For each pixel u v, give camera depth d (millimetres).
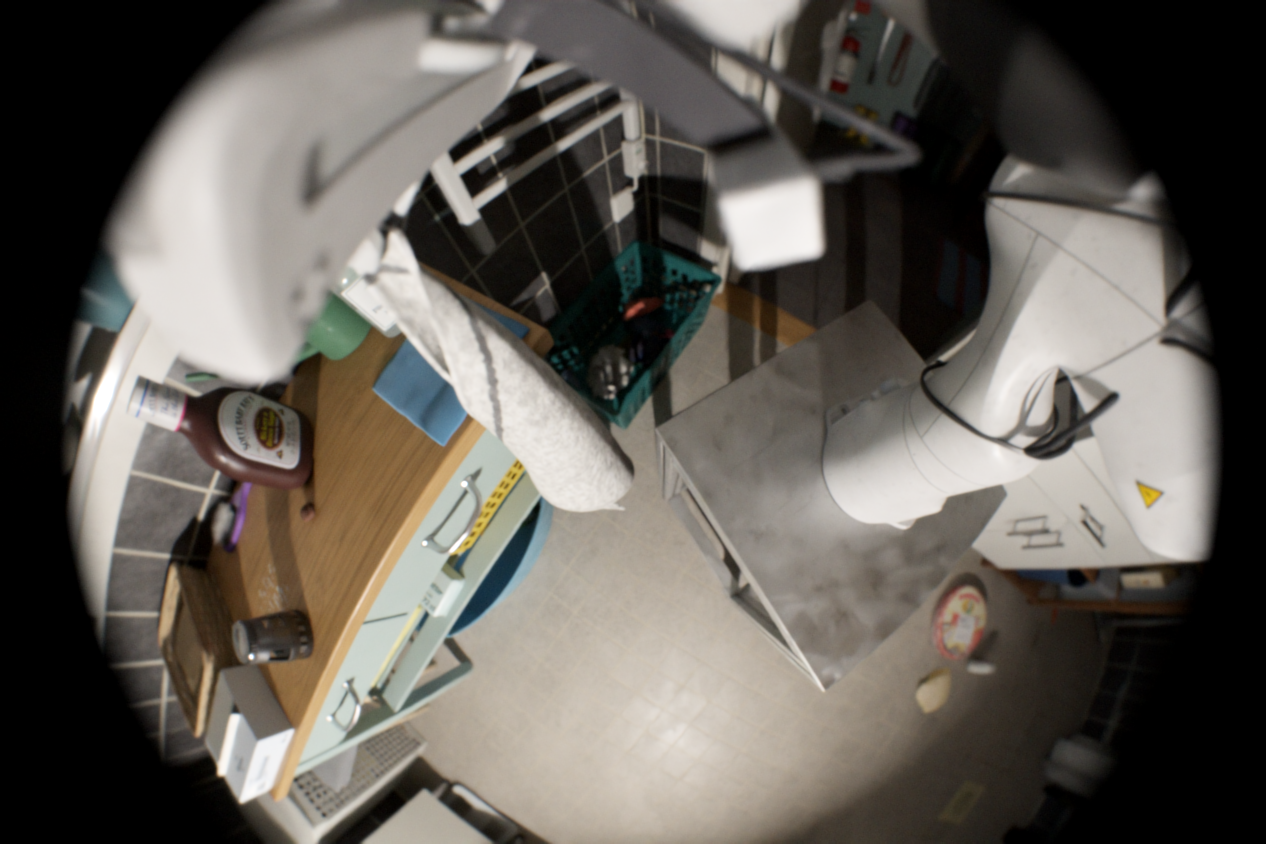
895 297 1204
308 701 233
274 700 226
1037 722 593
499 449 436
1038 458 128
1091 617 674
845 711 784
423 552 388
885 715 758
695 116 70
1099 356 72
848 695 801
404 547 310
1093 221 52
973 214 1406
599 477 422
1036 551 554
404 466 313
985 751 619
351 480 312
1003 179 89
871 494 313
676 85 62
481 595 968
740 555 360
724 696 842
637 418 1109
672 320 1207
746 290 1237
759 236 78
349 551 289
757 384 417
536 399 263
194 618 194
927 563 334
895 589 330
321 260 56
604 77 61
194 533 263
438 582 565
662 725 826
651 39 51
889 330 431
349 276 291
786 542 360
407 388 336
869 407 312
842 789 687
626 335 1155
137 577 155
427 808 575
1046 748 525
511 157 492
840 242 1306
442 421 316
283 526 301
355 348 364
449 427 315
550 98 453
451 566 621
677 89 64
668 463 469
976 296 1192
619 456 501
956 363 187
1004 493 345
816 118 906
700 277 999
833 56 640
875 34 940
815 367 419
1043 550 529
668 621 923
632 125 577
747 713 819
